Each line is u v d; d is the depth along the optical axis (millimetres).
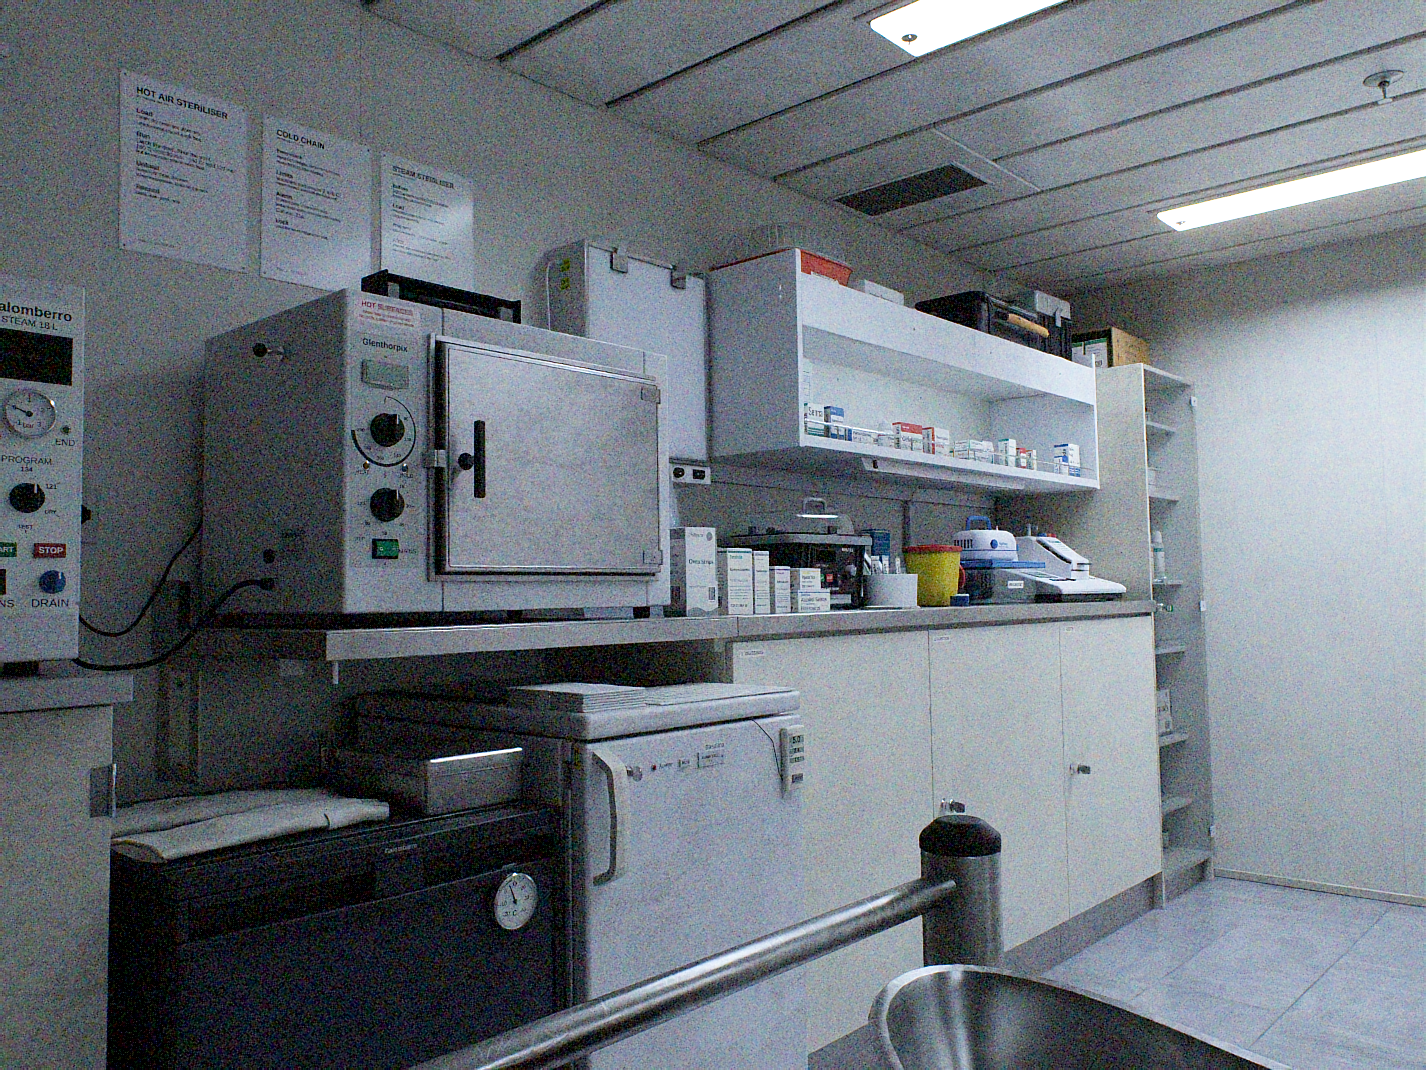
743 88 2500
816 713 2211
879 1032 241
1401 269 3566
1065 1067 263
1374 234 3616
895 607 2457
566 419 1778
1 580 1142
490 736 1698
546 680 2133
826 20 2209
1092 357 3665
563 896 1543
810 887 2166
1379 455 3588
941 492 3603
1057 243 3656
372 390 1550
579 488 1791
